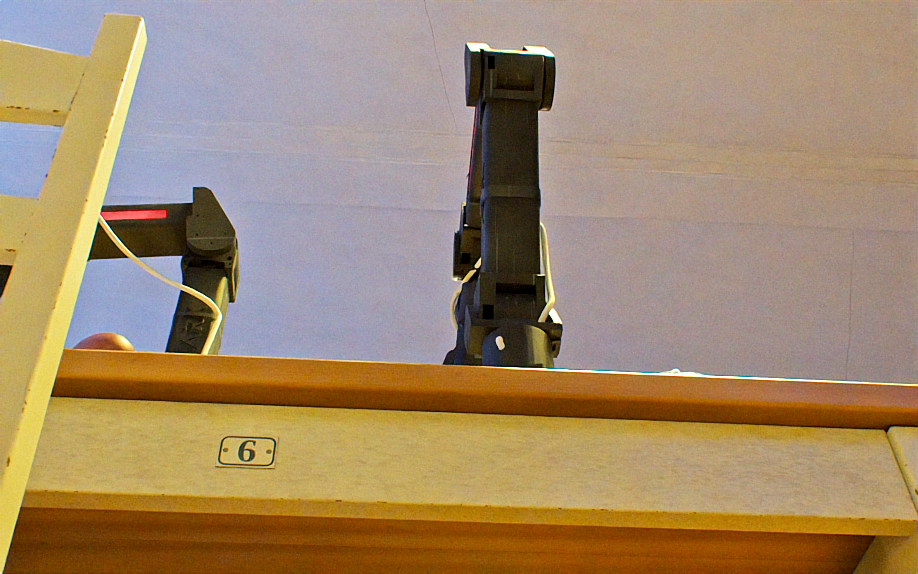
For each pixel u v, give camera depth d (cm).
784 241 349.6
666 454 82.5
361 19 291.9
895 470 83.1
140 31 78.7
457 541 96.5
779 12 292.1
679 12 291.7
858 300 368.7
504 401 83.2
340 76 304.2
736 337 380.6
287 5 288.7
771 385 85.4
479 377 83.6
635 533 96.0
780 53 301.0
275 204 336.0
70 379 80.8
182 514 93.1
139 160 319.4
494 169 100.1
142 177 323.8
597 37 296.7
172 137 315.1
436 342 380.3
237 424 81.4
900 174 328.1
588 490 79.5
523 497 78.5
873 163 326.4
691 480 80.9
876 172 327.5
